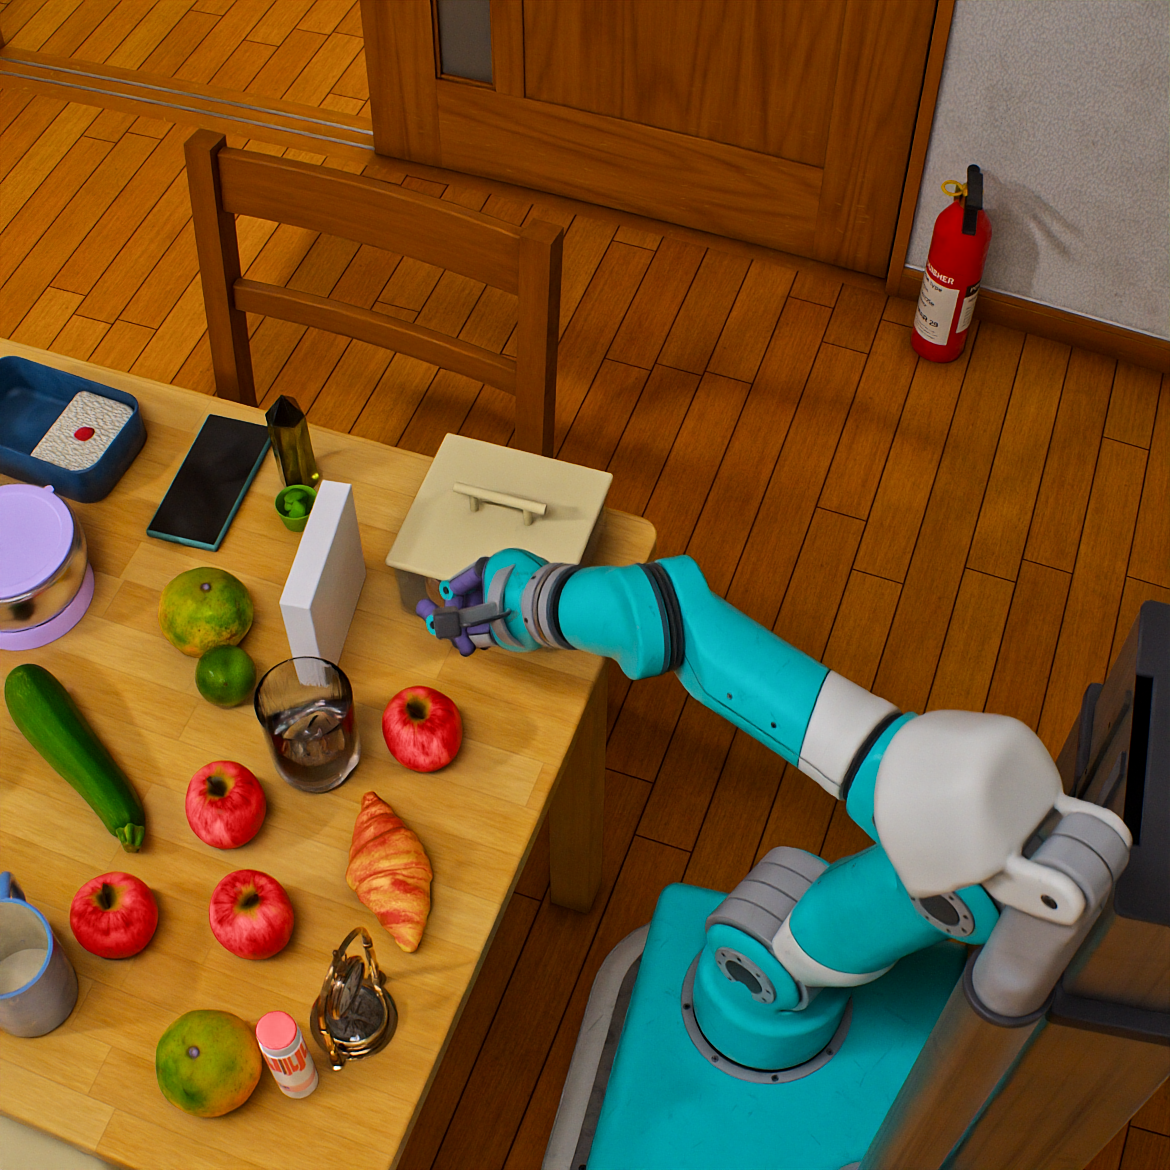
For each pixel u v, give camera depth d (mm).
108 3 3148
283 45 3056
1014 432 2521
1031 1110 1163
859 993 1437
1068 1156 1224
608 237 2751
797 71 2432
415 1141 1896
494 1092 1932
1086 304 2560
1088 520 2426
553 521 1430
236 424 1580
